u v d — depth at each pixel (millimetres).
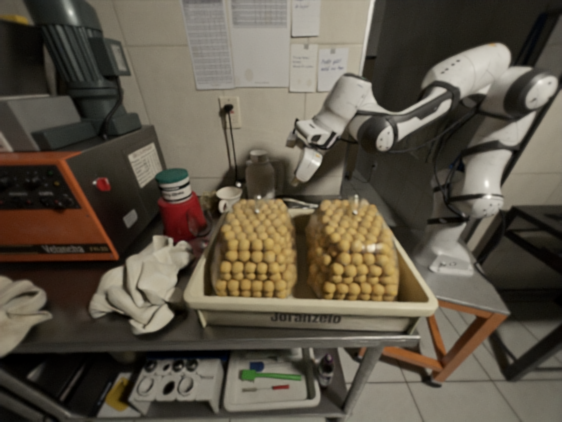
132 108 861
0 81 503
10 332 464
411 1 2131
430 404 1023
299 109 870
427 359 1004
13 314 476
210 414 838
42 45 560
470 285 815
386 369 1147
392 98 2504
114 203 643
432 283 825
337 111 522
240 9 706
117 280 543
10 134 514
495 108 573
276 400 870
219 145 944
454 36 1626
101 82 626
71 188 522
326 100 535
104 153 609
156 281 526
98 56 593
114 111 637
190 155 966
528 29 1150
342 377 937
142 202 774
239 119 880
